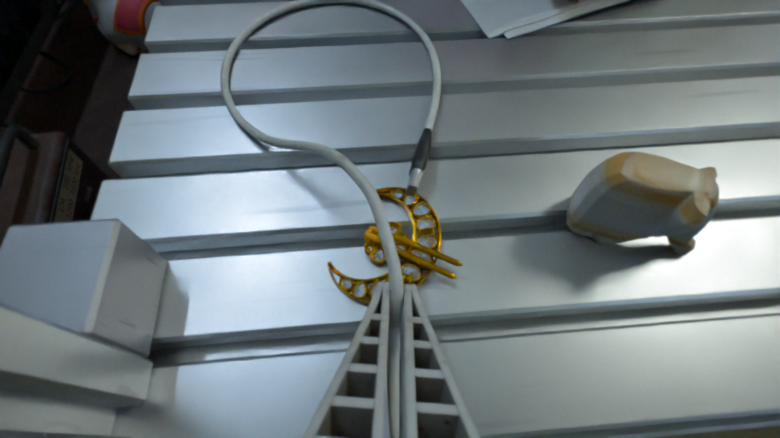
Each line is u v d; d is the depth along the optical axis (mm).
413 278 165
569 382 149
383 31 242
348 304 161
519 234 178
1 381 92
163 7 249
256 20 238
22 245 133
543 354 153
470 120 209
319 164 206
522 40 239
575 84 232
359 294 161
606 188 152
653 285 167
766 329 159
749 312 175
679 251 172
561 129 207
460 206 184
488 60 231
